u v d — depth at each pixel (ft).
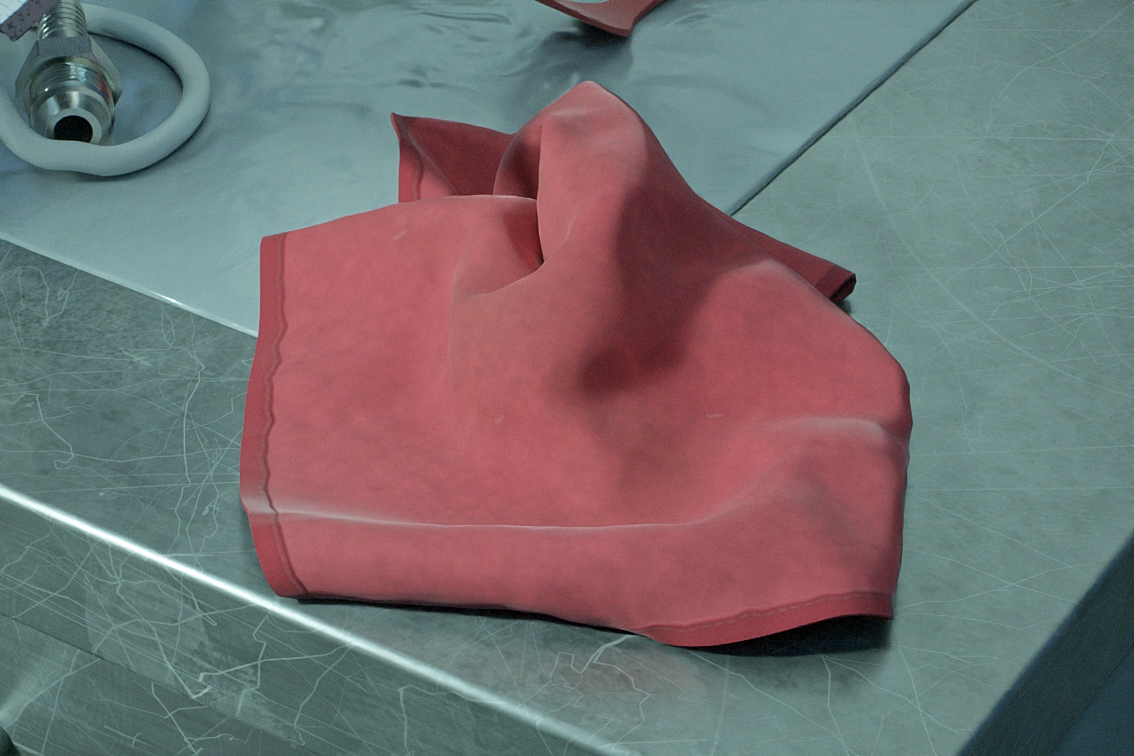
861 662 2.149
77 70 2.596
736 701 2.111
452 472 2.296
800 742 2.080
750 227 2.567
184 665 2.262
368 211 2.442
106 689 2.485
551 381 2.281
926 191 2.649
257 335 2.434
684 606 2.131
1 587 2.329
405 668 2.133
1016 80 2.809
